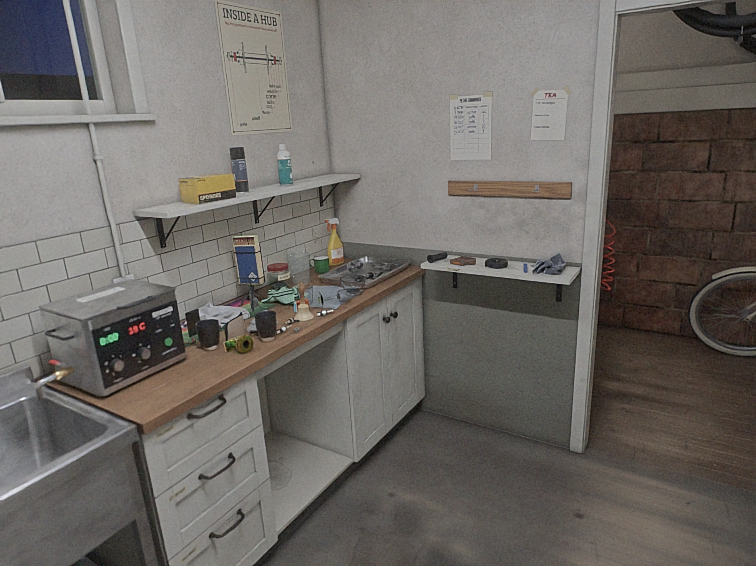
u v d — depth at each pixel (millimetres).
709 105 3471
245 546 1939
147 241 2080
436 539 2184
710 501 2307
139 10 1951
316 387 2539
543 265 2352
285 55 2617
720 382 3280
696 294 3529
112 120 1882
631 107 3714
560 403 2672
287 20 2601
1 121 1592
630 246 3977
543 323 2601
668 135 3646
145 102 2001
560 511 2298
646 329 4082
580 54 2185
